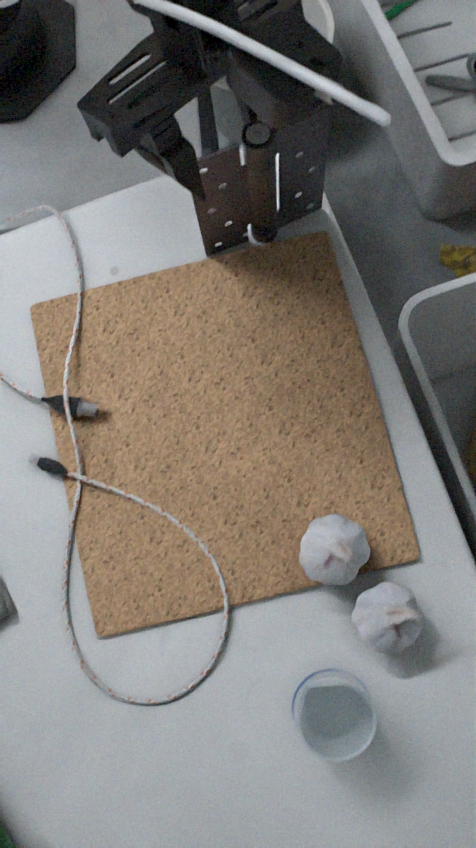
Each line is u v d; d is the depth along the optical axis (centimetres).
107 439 64.6
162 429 64.5
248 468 63.6
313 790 59.1
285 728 60.1
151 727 60.6
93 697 61.3
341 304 65.6
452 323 84.1
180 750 60.2
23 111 89.4
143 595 62.2
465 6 174.9
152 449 64.2
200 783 59.6
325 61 40.3
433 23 174.4
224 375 65.0
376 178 171.0
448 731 59.3
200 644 61.6
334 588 61.9
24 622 62.6
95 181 88.1
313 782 59.2
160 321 66.2
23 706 61.4
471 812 58.1
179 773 59.8
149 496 63.6
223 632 61.2
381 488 62.7
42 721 61.1
